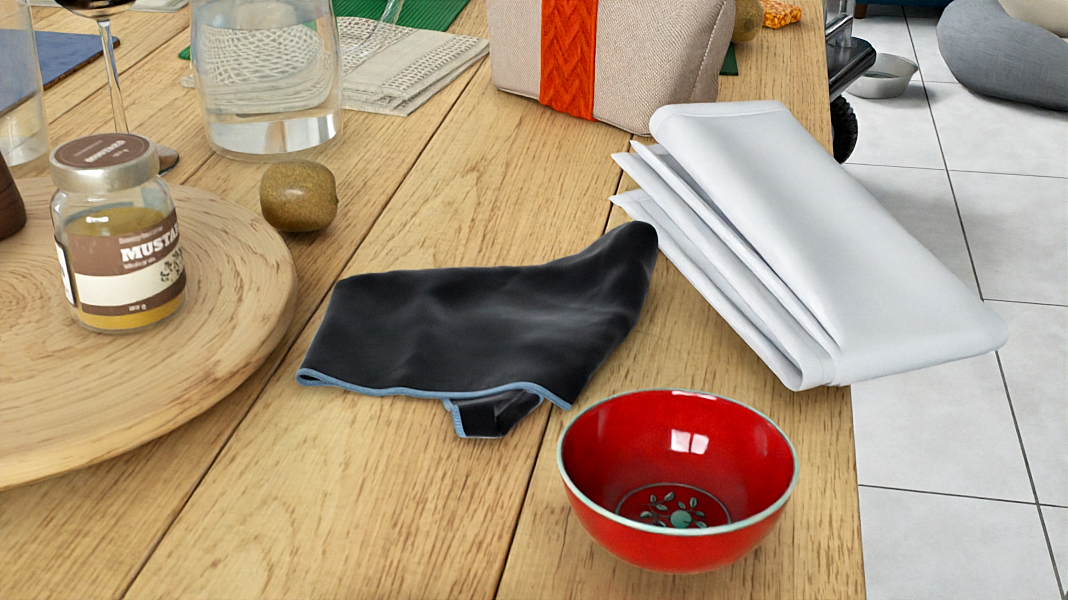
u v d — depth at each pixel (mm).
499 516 553
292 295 665
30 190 774
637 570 522
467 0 1262
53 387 580
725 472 555
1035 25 3083
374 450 596
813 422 616
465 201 844
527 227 809
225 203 757
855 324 637
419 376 644
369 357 664
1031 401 1982
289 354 673
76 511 557
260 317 636
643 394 560
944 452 1864
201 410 584
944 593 1599
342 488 571
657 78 920
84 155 596
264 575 520
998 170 2788
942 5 3717
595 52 944
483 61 1109
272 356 671
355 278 721
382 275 722
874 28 3718
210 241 712
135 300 612
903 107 3137
